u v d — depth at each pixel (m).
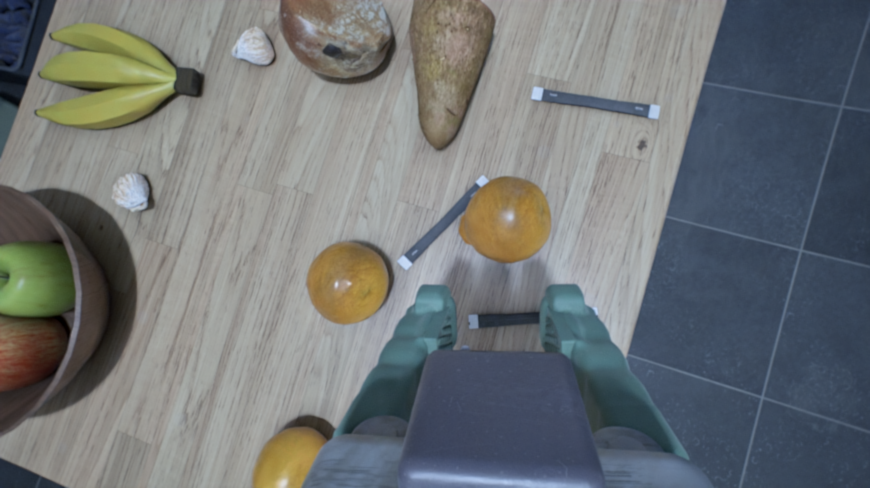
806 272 1.119
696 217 1.176
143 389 0.430
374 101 0.420
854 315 1.093
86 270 0.385
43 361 0.410
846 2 1.173
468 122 0.402
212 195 0.439
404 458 0.067
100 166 0.466
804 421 1.086
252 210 0.430
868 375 1.075
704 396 1.128
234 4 0.459
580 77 0.389
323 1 0.364
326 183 0.420
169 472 0.416
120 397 0.433
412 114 0.412
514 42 0.403
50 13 1.348
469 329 0.383
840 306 1.099
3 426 0.372
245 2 0.457
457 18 0.347
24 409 0.388
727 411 1.115
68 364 0.365
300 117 0.432
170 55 0.466
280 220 0.424
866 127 1.133
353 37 0.360
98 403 0.436
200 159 0.446
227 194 0.437
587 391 0.140
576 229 0.376
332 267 0.337
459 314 0.385
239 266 0.426
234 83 0.449
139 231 0.449
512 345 0.375
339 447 0.098
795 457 1.081
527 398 0.077
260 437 0.404
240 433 0.408
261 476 0.331
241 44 0.426
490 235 0.327
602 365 0.145
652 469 0.086
